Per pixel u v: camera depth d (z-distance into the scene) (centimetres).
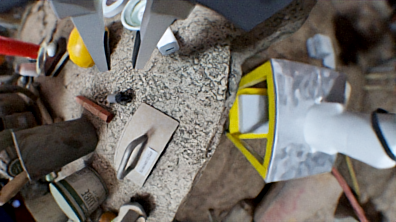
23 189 197.4
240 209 97.7
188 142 16.7
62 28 17.8
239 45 12.3
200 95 14.4
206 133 15.6
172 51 13.4
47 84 25.8
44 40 22.1
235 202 113.7
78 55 12.0
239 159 100.9
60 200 17.1
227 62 11.8
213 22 10.2
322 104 12.2
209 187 119.2
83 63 13.7
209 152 23.0
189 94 14.8
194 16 10.6
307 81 14.6
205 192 122.5
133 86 16.8
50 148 12.1
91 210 19.8
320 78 11.8
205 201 125.9
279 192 59.9
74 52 11.5
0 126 11.4
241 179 105.0
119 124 19.5
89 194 20.1
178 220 149.1
